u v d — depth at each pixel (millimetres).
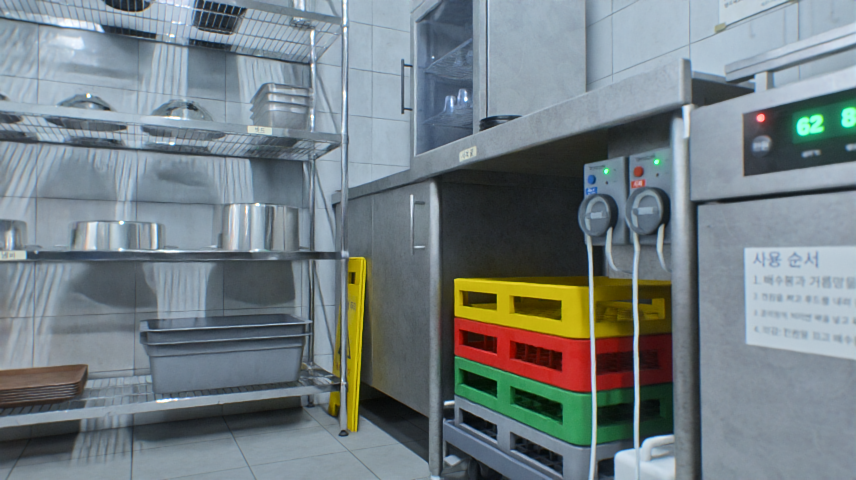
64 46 2034
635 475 926
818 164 652
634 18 1850
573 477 1110
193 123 1789
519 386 1265
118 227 1767
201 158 2217
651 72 860
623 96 909
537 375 1209
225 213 1947
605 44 1963
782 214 703
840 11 1310
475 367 1431
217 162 2242
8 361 1942
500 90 1751
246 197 2285
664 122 987
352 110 2485
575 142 1275
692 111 801
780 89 693
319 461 1725
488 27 1738
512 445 1298
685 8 1678
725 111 756
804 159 666
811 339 672
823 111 647
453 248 1661
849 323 637
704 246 799
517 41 1782
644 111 871
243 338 1874
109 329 2070
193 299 2192
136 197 2118
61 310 2009
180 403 1753
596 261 1890
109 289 2073
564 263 1833
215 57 2249
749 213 741
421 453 1794
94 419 2044
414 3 2138
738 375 752
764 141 706
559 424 1145
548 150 1370
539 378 1203
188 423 2124
